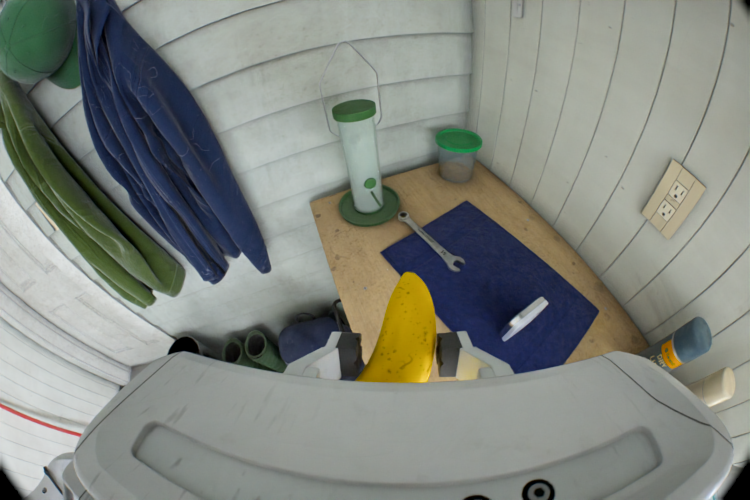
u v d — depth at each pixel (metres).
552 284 0.412
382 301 0.446
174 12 0.258
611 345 0.308
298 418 0.058
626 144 0.271
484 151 0.666
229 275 0.763
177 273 0.612
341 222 0.591
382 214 0.586
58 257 0.404
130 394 0.050
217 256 0.561
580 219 0.425
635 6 0.132
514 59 0.420
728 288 0.119
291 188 0.639
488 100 0.561
